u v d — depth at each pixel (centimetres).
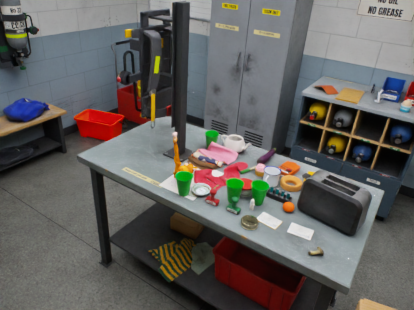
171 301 212.5
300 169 192.8
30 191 299.3
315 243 142.4
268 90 315.5
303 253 137.1
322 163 294.1
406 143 265.0
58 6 334.8
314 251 136.2
